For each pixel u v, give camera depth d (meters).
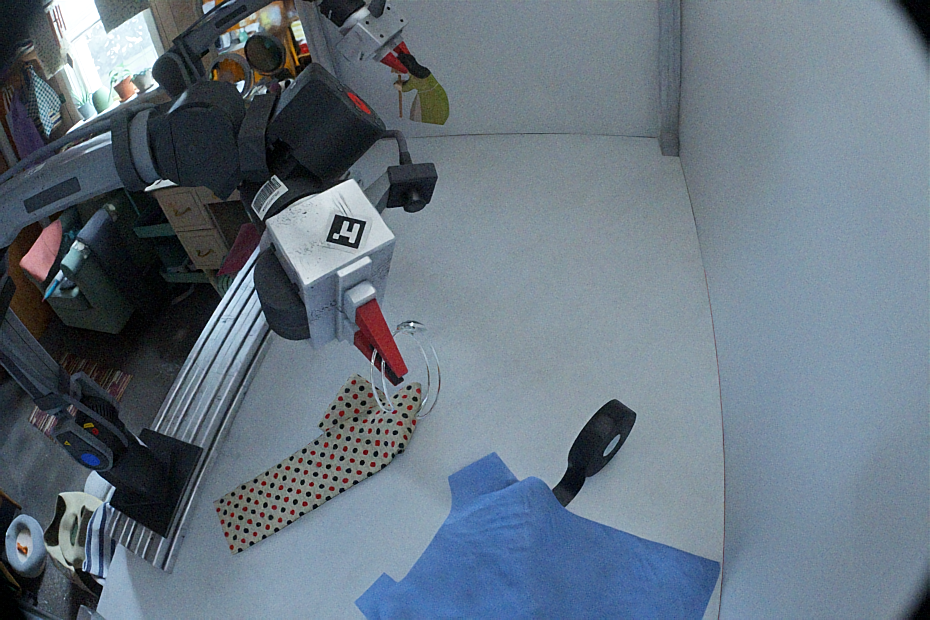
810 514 0.245
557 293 0.703
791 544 0.262
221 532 0.518
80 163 0.242
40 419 1.802
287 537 0.509
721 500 0.460
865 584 0.150
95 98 1.555
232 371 0.644
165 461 0.539
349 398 0.618
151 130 0.257
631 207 0.812
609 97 0.924
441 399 0.614
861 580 0.155
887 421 0.172
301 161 0.306
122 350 2.040
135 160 0.257
